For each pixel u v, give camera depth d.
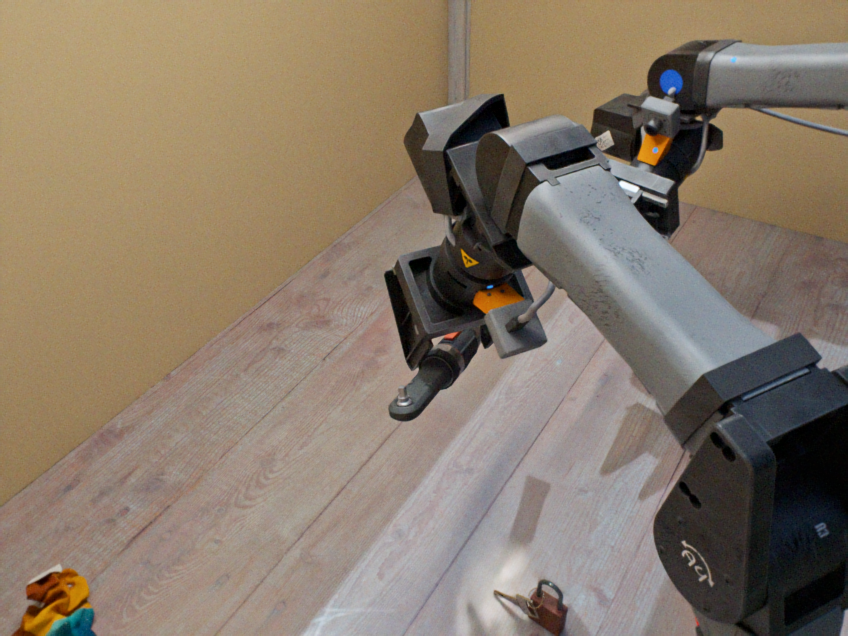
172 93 0.909
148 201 0.932
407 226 1.324
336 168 1.233
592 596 0.790
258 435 0.971
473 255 0.558
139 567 0.834
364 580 0.812
